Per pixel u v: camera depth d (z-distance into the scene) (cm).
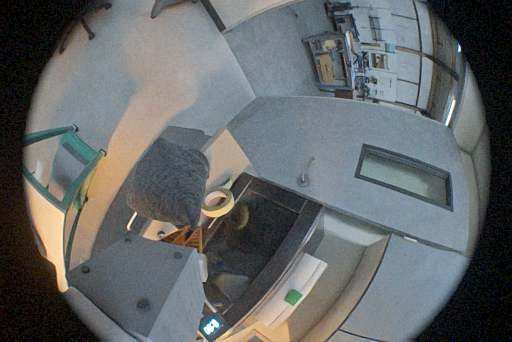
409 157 46.9
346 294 33.4
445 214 20.7
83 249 45.2
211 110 127.6
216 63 113.9
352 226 59.2
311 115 100.1
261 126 115.4
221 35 104.2
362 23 240.6
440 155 34.2
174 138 66.5
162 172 25.6
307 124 95.2
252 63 143.5
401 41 186.6
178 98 101.2
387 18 152.4
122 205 53.8
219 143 40.4
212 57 108.6
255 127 118.0
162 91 89.1
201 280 8.8
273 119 115.5
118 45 44.9
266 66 159.9
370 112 78.0
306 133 89.9
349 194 54.7
